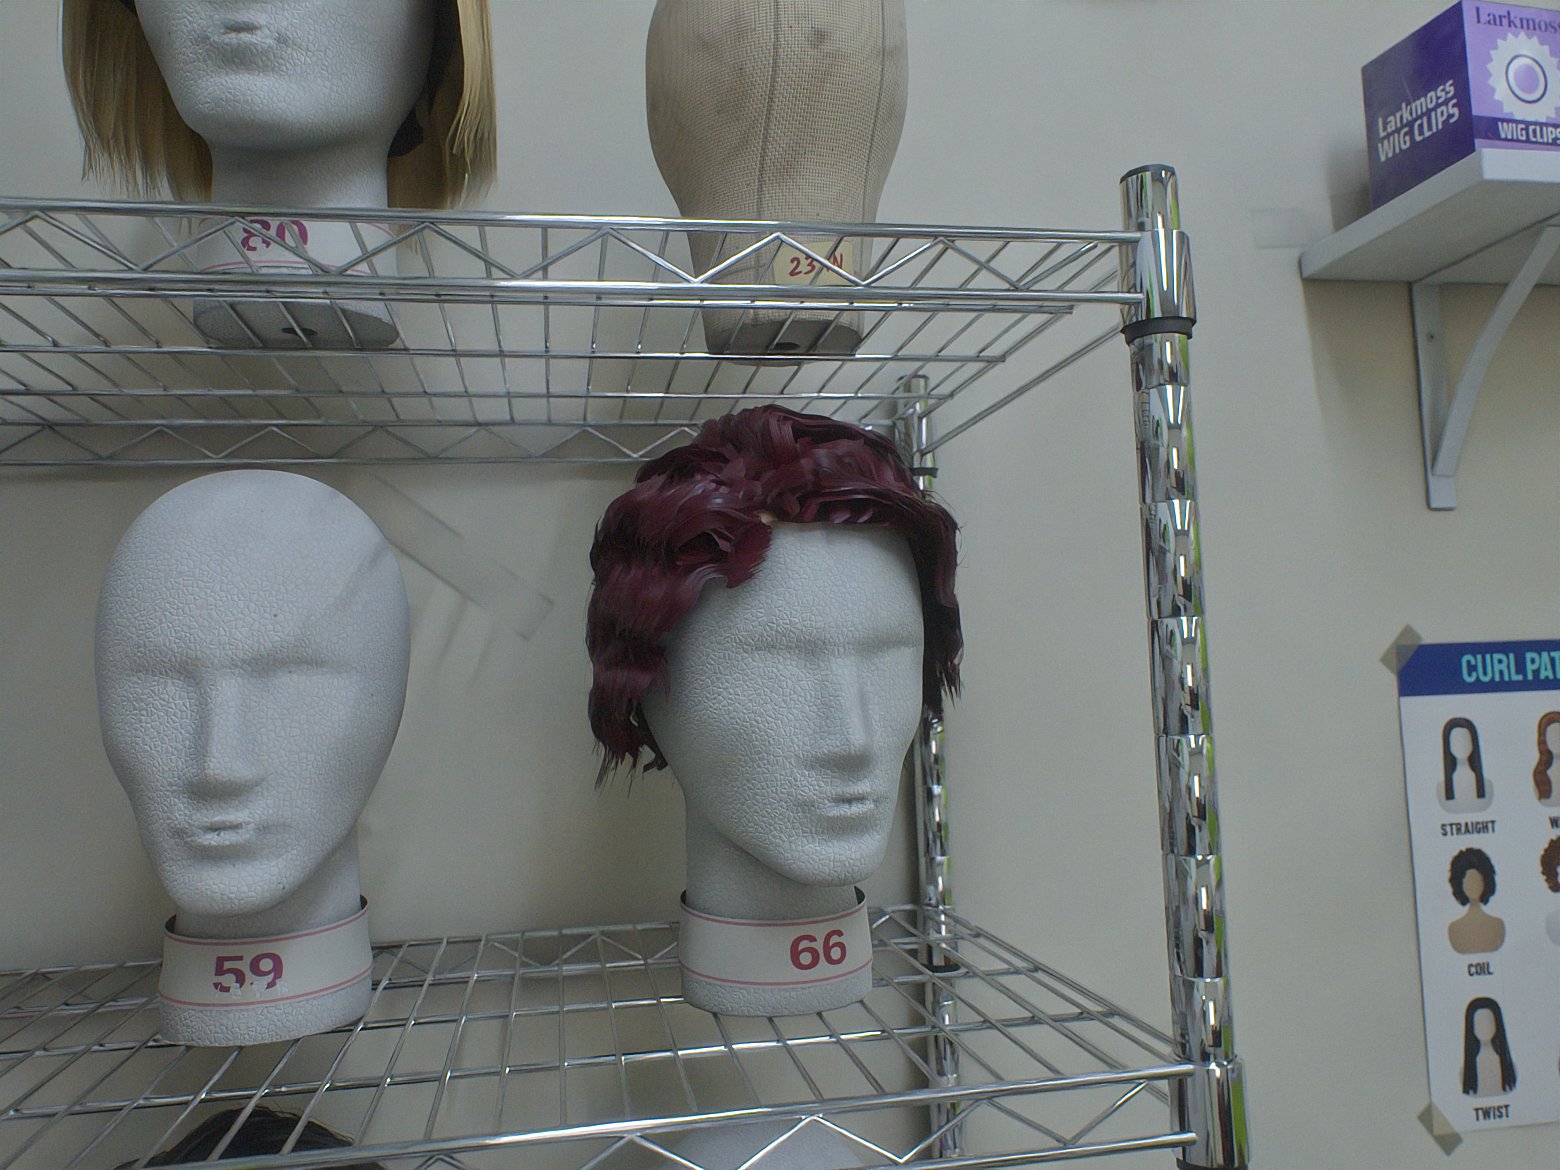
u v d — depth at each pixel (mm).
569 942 844
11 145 826
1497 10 864
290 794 549
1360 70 1020
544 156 891
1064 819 916
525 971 731
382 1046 817
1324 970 942
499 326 629
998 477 931
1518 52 865
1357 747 964
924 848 866
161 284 458
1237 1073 500
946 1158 482
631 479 881
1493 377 1016
